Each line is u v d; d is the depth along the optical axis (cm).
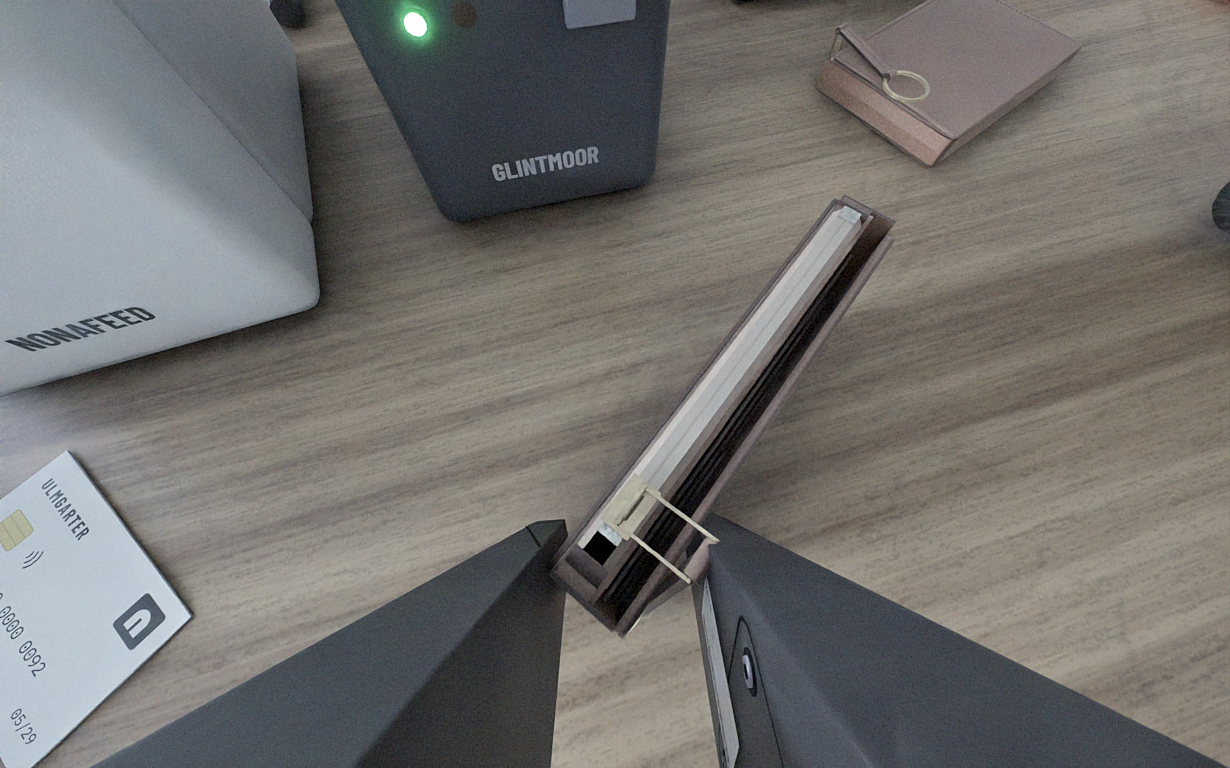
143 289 14.5
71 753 12.9
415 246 20.1
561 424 16.9
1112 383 17.5
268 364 17.8
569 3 12.9
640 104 16.8
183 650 13.9
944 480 16.0
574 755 12.9
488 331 18.4
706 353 18.0
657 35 14.8
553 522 9.8
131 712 13.3
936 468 16.2
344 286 19.3
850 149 22.6
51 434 16.7
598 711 13.3
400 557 15.0
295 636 14.1
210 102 14.8
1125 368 17.8
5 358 15.0
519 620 5.9
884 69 21.7
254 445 16.5
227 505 15.7
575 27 13.5
